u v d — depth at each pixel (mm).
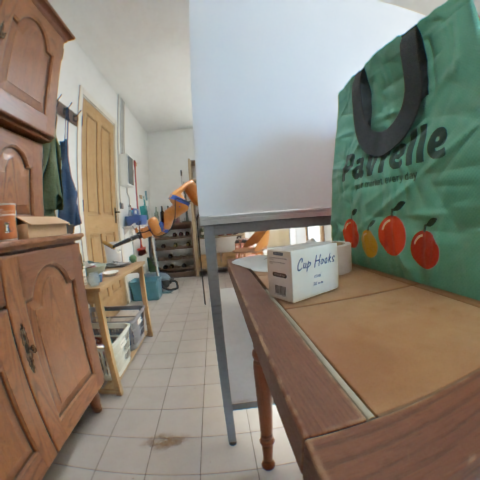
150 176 4513
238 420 1026
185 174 4569
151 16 1657
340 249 446
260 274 525
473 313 207
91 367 1009
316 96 817
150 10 1584
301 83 810
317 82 815
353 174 510
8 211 621
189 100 3398
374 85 451
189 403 1163
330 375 167
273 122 808
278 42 794
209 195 800
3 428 420
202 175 795
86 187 2107
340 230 571
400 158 364
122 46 1970
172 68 2521
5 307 569
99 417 1009
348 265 458
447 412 102
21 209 870
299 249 335
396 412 116
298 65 806
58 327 816
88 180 2158
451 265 275
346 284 390
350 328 238
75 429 897
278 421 996
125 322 1601
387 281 374
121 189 3049
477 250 236
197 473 729
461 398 108
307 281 341
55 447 600
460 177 253
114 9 1477
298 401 144
